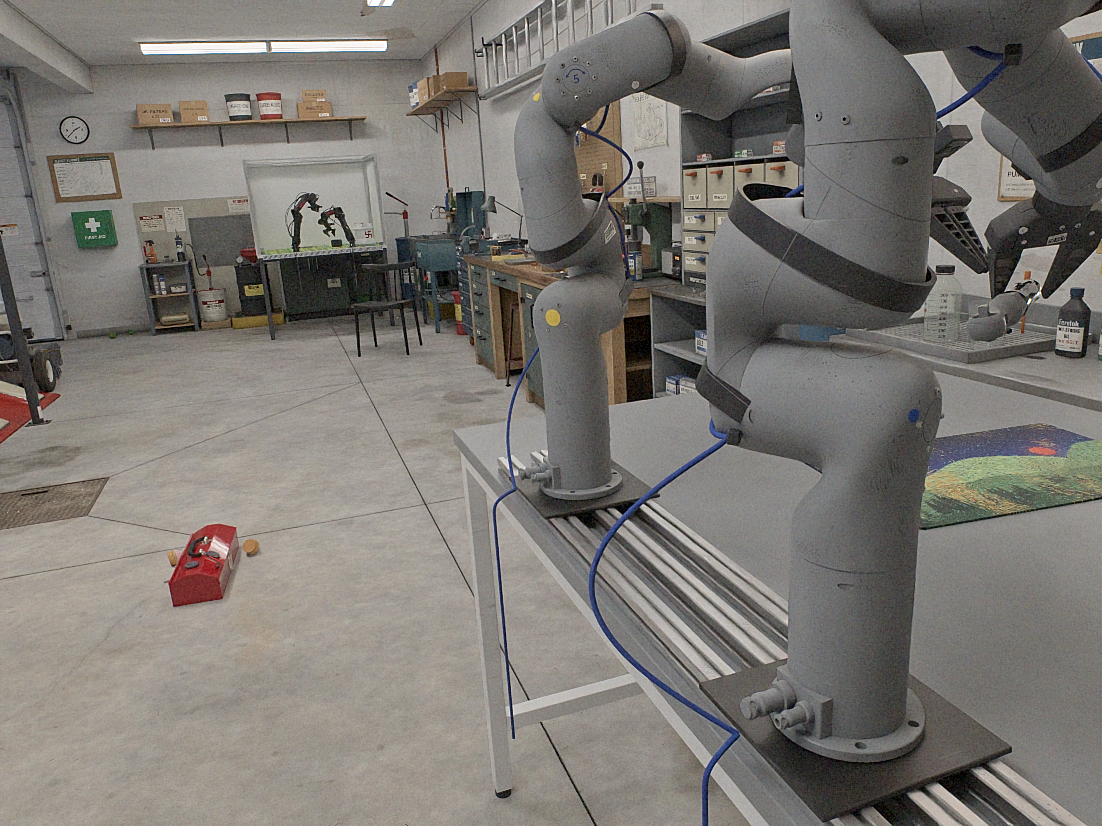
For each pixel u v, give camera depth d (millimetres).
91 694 2407
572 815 1834
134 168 9354
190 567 2949
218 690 2393
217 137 9563
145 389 6554
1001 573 961
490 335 6131
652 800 1864
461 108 8499
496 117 7324
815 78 531
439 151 9866
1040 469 1266
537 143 1085
